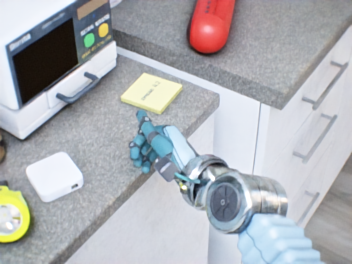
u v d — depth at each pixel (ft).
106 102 3.112
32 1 2.730
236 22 3.677
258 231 1.820
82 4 2.818
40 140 2.885
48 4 2.699
